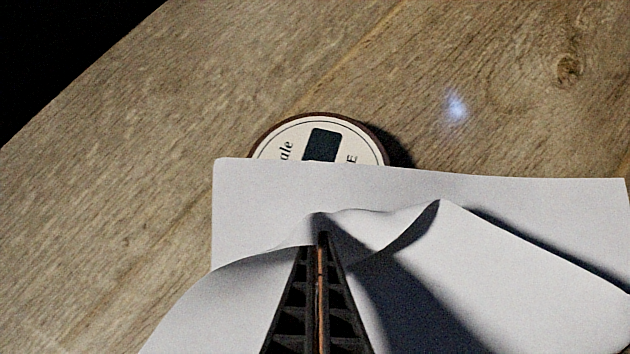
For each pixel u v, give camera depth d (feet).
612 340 0.618
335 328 0.529
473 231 0.707
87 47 4.551
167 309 0.794
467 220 0.712
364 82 0.936
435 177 0.782
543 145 0.841
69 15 4.780
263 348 0.466
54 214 0.892
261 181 0.741
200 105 0.956
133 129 0.951
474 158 0.845
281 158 0.811
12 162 0.954
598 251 0.749
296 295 0.563
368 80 0.937
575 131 0.845
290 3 1.043
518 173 0.824
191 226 0.851
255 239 0.749
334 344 0.479
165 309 0.794
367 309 0.698
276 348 0.484
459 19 0.977
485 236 0.701
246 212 0.747
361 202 0.744
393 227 0.682
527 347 0.621
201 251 0.830
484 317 0.654
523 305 0.648
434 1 1.003
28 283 0.839
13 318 0.814
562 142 0.839
